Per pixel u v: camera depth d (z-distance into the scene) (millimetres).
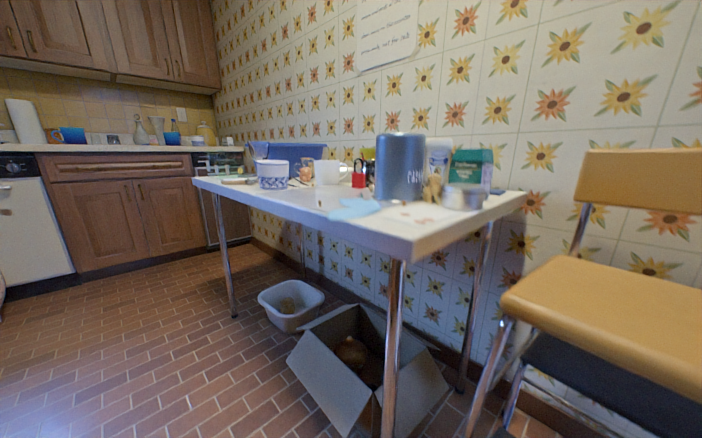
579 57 613
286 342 1201
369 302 1363
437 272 1026
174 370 1047
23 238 1454
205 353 1135
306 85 1383
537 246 757
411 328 1176
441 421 849
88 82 1885
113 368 1057
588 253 676
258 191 752
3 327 1304
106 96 1964
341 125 1251
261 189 792
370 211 481
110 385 980
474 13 750
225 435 807
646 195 501
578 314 385
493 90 756
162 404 906
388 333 487
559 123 664
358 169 1155
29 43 1486
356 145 1205
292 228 1831
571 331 371
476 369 976
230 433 813
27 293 1561
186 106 2325
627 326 359
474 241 891
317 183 884
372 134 1122
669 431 422
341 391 762
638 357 321
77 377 1015
